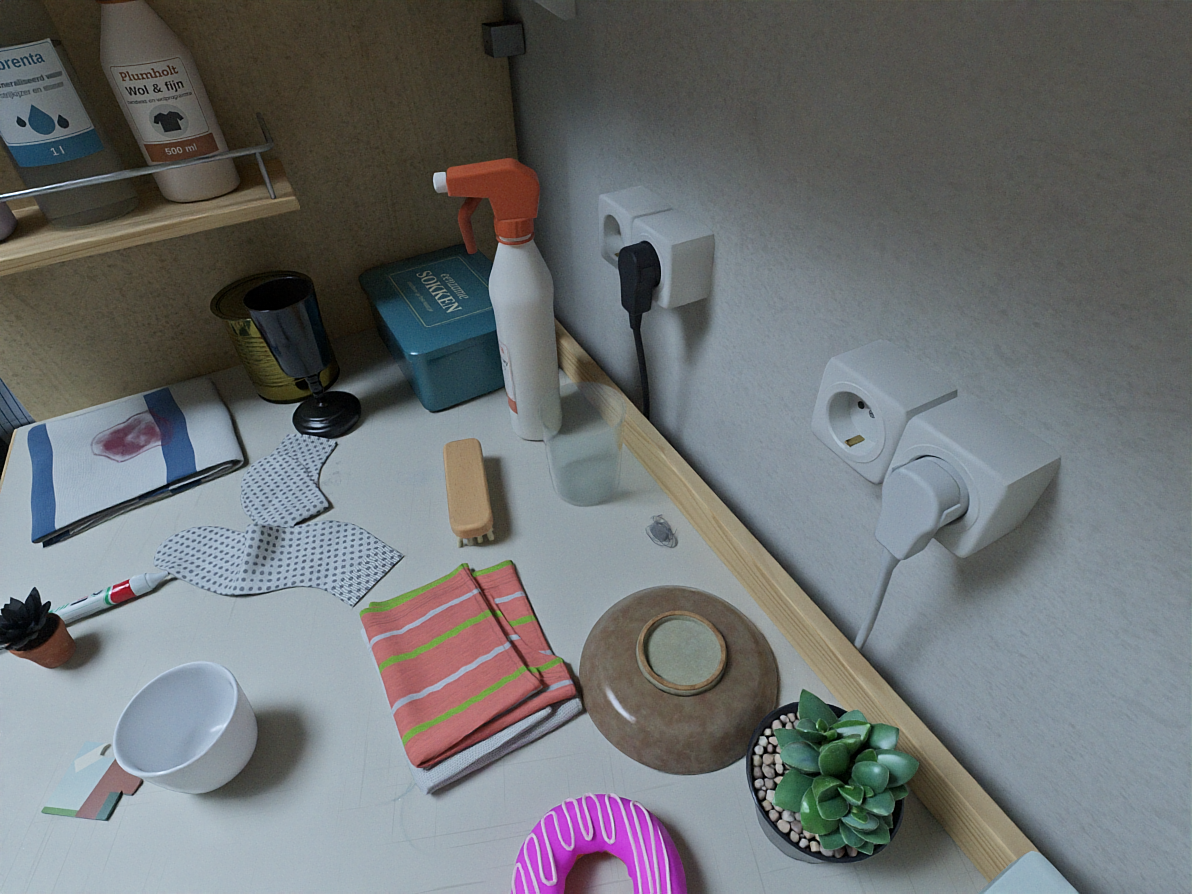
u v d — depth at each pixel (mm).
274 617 520
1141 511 286
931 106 311
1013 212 293
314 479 635
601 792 415
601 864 384
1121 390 276
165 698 423
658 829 368
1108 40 237
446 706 442
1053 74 258
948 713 449
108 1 488
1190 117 224
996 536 335
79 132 517
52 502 604
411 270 775
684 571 544
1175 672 295
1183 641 287
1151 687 308
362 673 482
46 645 469
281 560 559
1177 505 271
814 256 418
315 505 599
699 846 390
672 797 412
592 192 678
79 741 447
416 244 810
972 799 364
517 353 592
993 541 339
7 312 646
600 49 567
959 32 286
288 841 397
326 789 420
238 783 424
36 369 690
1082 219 268
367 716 457
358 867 386
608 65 564
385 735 446
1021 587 358
